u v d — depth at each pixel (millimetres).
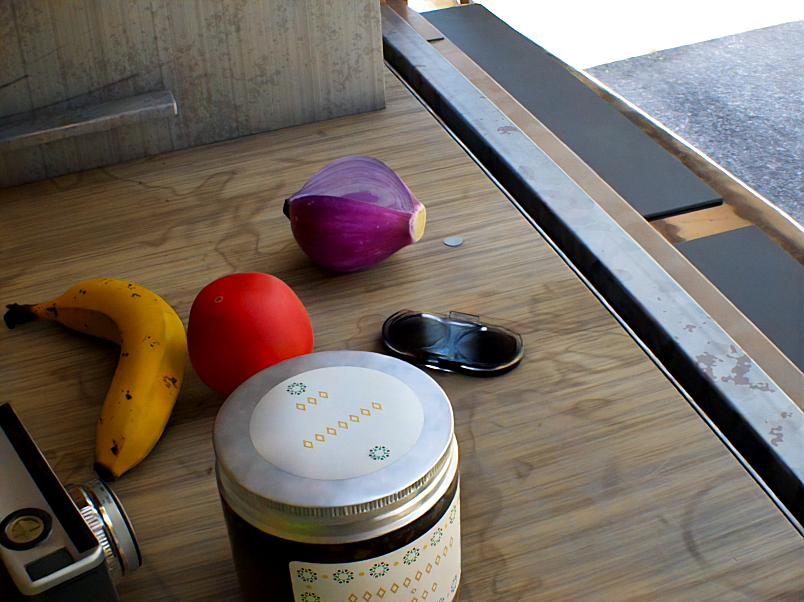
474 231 700
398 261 676
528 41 1179
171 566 480
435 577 421
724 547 470
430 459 396
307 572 396
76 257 700
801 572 454
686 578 458
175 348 563
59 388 589
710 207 882
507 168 772
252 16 783
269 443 407
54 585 394
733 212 874
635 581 459
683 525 483
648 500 498
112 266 689
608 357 587
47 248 712
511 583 463
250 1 776
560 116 1022
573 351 594
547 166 766
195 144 820
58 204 760
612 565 467
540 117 1022
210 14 771
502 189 743
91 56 758
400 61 951
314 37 807
